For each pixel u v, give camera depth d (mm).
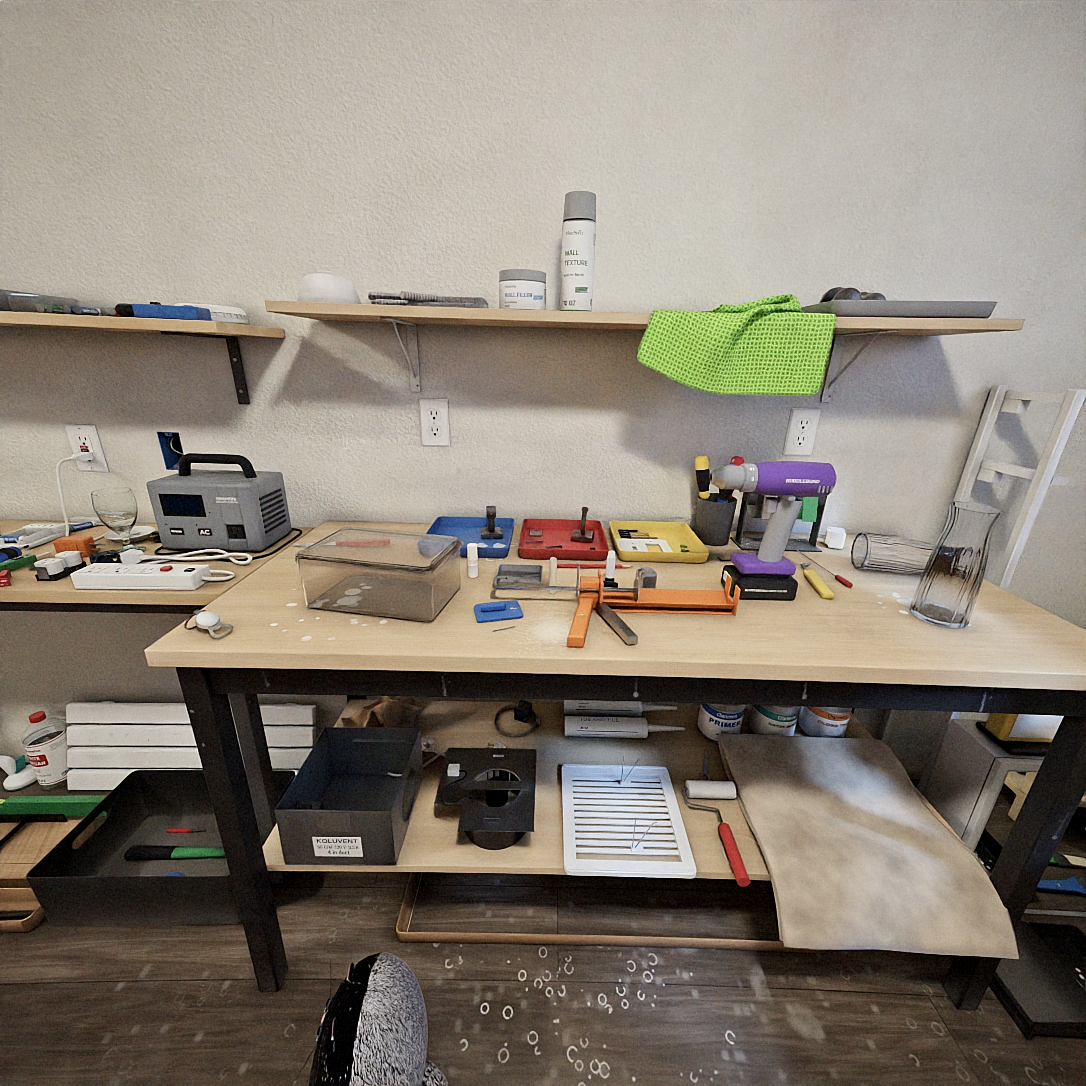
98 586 922
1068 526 1273
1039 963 1064
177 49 950
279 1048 932
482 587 925
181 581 920
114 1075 902
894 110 978
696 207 1032
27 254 1068
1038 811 857
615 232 1047
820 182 1017
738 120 982
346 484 1238
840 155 1002
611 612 806
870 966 1081
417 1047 821
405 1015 813
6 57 958
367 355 1132
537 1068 912
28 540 1097
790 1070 923
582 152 1000
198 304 966
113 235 1054
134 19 937
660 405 1169
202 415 1181
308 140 995
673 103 973
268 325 1112
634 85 964
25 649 1405
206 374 1149
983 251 1061
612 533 1162
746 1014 994
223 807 841
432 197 1026
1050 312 1102
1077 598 1343
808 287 1083
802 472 832
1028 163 1009
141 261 1070
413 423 1185
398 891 1192
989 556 1302
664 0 923
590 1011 989
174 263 1071
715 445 1202
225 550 1115
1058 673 721
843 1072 924
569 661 717
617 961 1069
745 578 897
